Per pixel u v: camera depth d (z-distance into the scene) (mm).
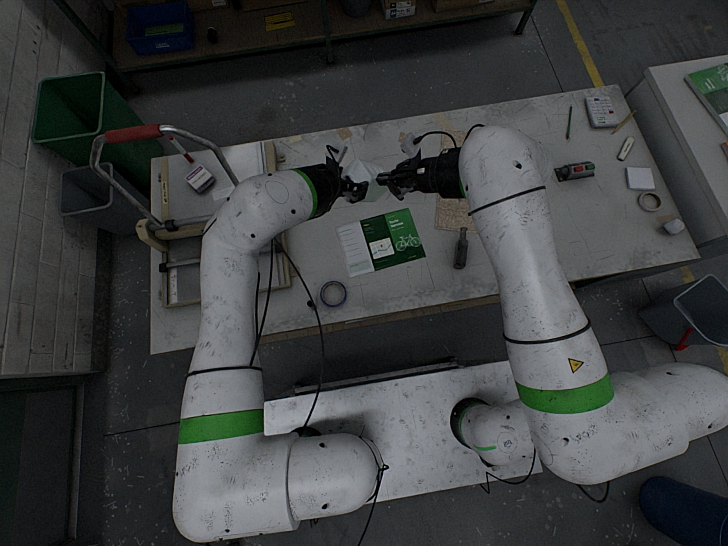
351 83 2347
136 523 1638
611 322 1858
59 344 1583
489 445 772
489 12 2233
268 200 491
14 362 1367
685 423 428
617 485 1641
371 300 1108
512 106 1308
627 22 2449
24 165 1562
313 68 2390
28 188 1562
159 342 1084
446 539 1594
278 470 421
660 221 1164
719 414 431
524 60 2372
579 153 1245
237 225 519
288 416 1029
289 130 2250
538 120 1288
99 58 2235
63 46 1932
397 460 990
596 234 1155
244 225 513
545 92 2293
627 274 1558
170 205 1168
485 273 1125
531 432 479
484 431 791
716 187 1086
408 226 1177
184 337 1086
